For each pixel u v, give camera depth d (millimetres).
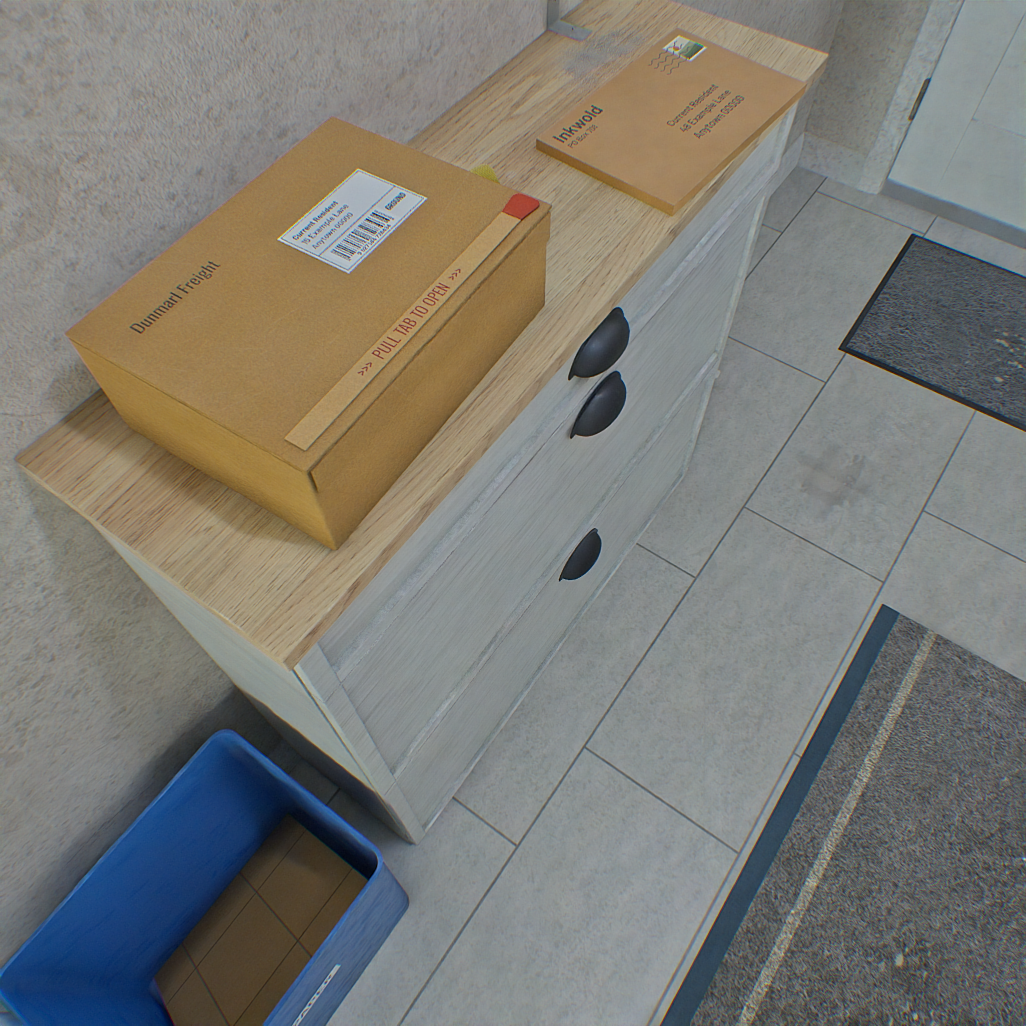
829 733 1444
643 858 1347
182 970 1227
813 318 1972
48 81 536
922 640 1533
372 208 642
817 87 2104
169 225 671
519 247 624
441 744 1137
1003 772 1405
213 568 601
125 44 566
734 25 971
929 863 1332
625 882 1329
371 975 1265
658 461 1404
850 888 1314
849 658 1522
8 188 549
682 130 848
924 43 1874
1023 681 1488
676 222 791
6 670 768
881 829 1360
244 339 572
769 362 1902
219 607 585
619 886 1326
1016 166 1958
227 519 623
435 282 596
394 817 1175
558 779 1415
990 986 1241
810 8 1745
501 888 1327
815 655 1526
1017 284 2008
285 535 615
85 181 592
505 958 1275
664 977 1258
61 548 749
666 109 867
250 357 563
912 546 1643
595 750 1440
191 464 647
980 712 1460
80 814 988
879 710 1465
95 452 658
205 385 550
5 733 810
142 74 587
